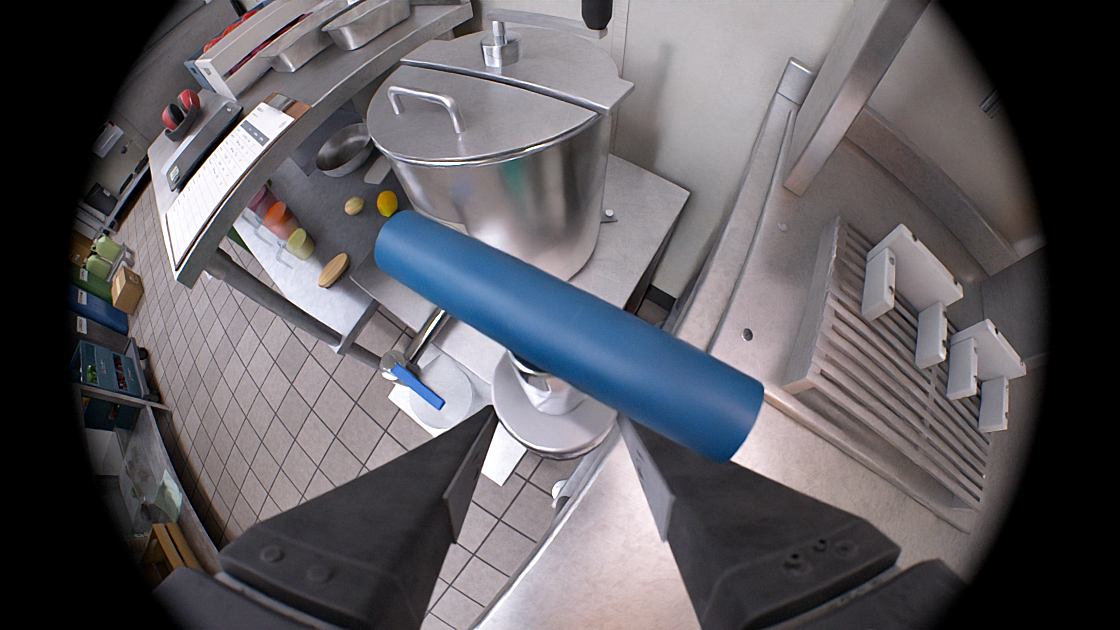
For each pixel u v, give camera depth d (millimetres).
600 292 556
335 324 788
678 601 173
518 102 293
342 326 785
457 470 91
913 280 176
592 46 336
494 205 338
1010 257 201
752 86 407
